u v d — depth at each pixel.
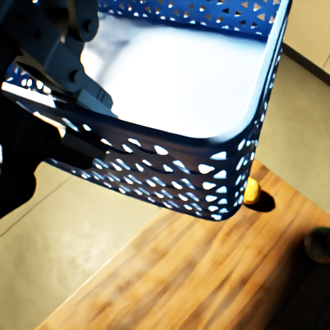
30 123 0.073
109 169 0.152
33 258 0.788
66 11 0.090
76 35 0.090
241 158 0.130
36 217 0.902
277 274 0.482
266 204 0.570
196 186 0.142
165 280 0.407
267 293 0.452
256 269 0.476
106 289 0.356
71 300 0.314
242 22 2.280
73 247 0.911
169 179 0.138
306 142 1.738
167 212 0.487
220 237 0.494
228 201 0.172
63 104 0.103
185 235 0.472
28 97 0.102
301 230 0.557
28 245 0.809
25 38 0.061
